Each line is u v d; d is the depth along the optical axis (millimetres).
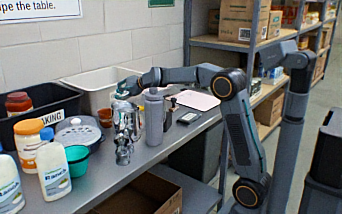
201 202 1789
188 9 2184
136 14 1823
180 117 1339
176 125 1294
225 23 2101
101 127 1265
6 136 1026
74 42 1507
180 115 1398
